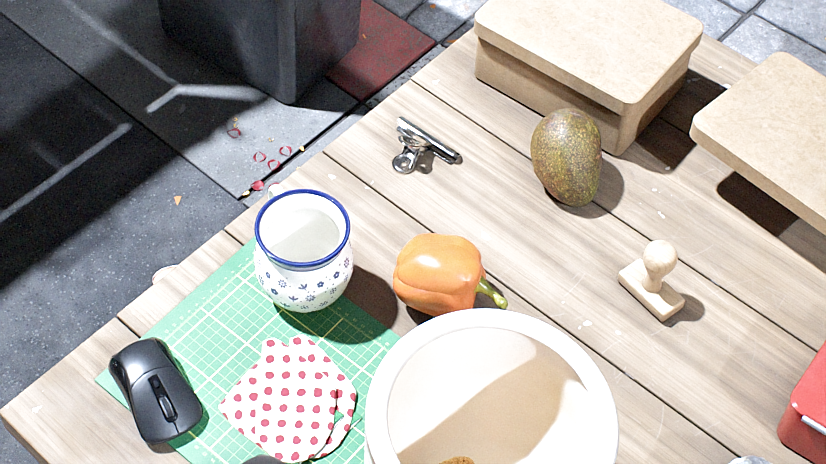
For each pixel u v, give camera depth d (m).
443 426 1.161
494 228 1.338
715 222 1.340
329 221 1.266
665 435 1.188
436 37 2.628
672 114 1.435
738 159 1.280
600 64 1.358
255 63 2.473
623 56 1.365
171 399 1.181
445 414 1.160
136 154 2.435
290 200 1.248
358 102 2.515
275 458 1.158
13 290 2.245
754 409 1.204
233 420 1.195
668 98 1.434
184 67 2.576
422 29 2.643
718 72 1.474
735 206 1.353
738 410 1.203
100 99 2.525
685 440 1.185
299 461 1.166
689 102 1.446
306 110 2.500
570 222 1.342
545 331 1.059
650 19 1.400
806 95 1.328
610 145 1.387
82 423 1.202
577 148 1.311
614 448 0.999
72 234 2.319
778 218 1.343
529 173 1.384
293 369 1.211
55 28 2.649
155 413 1.175
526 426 1.152
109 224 2.333
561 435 1.127
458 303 1.228
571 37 1.384
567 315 1.271
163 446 1.186
